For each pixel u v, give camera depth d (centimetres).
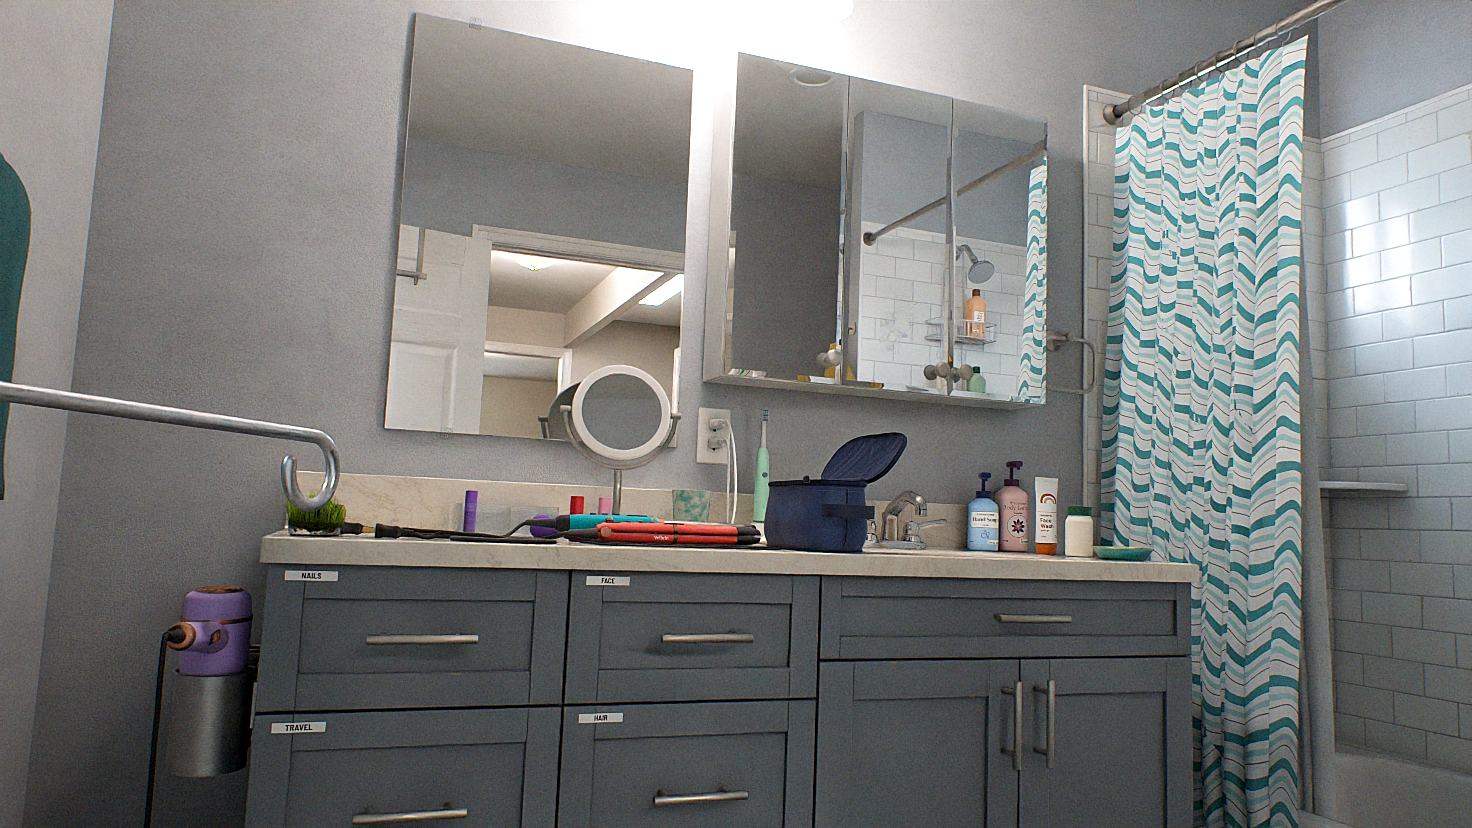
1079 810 168.3
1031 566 166.3
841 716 153.3
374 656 131.2
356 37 189.3
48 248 150.1
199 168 177.7
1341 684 260.9
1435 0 252.2
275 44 184.0
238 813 171.3
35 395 33.9
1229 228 211.0
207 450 174.4
